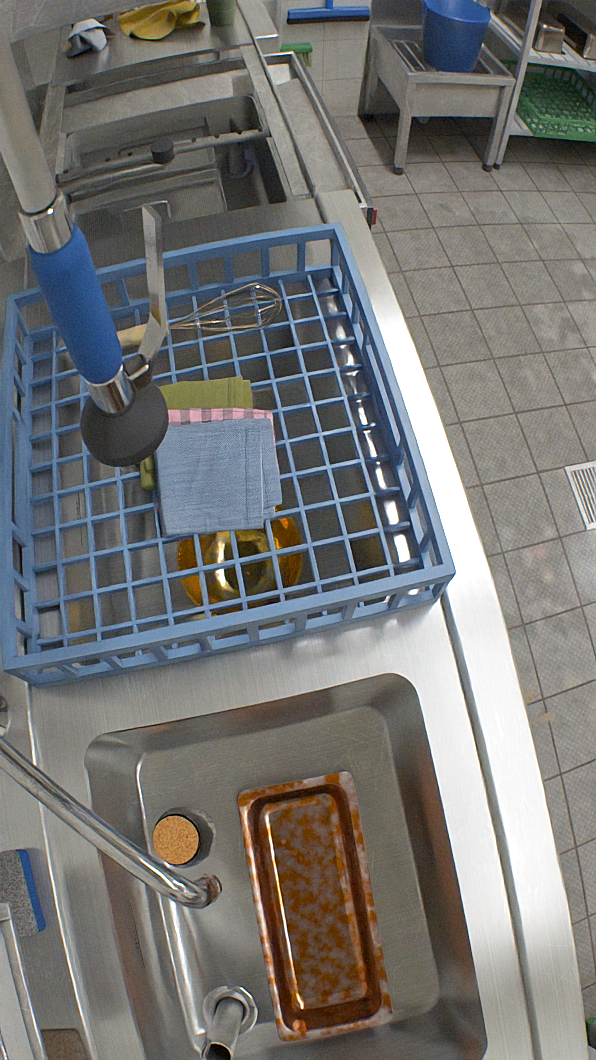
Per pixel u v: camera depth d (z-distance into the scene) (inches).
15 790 25.04
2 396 28.49
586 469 70.04
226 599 38.61
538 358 75.87
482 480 69.49
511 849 23.94
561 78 89.42
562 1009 20.85
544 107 85.56
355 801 31.66
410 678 27.40
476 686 26.64
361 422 32.10
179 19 49.22
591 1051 39.50
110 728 26.70
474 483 69.36
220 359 40.60
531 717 59.81
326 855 33.39
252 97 49.71
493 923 23.21
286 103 48.21
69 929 23.27
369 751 35.62
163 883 16.01
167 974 29.56
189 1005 29.97
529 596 64.49
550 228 85.55
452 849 24.57
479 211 86.32
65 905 23.68
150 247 13.32
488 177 89.79
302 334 39.46
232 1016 27.39
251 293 34.66
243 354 40.68
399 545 29.67
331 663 27.72
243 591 28.32
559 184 90.18
